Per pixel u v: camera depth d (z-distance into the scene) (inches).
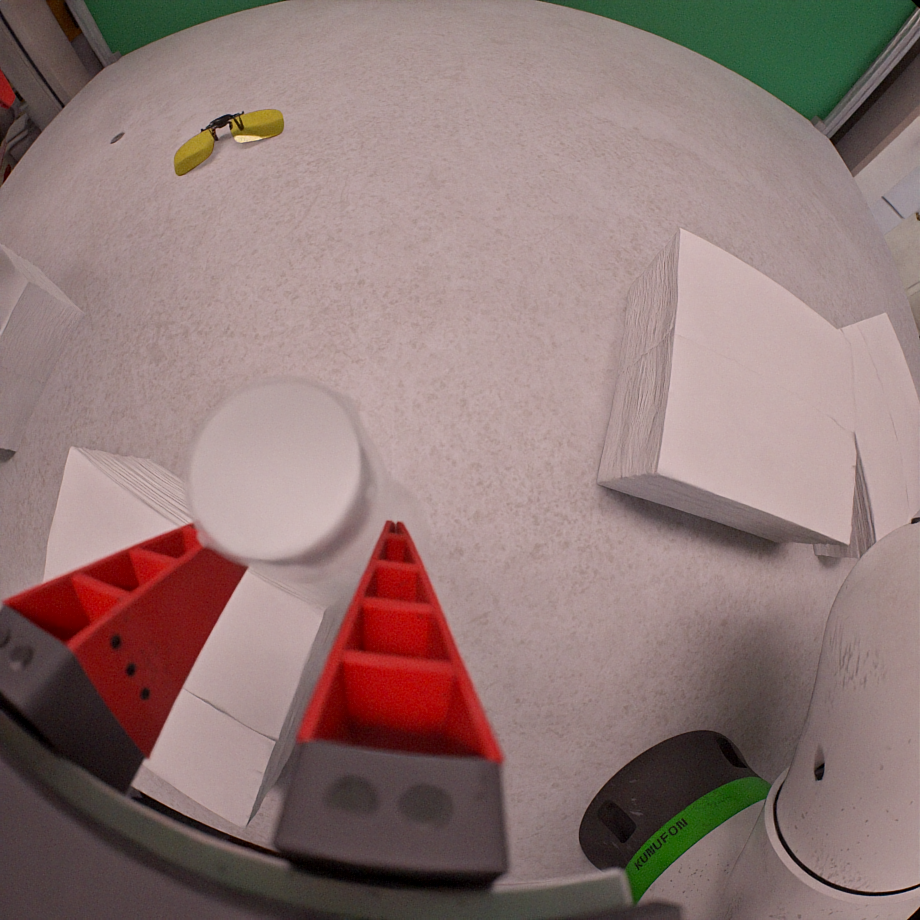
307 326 9.92
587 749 8.46
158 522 5.83
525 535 9.32
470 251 10.49
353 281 10.18
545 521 9.39
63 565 5.64
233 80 12.19
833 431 6.95
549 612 9.05
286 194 10.68
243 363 9.69
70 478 5.88
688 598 9.22
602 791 8.07
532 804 8.11
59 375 9.37
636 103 12.65
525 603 9.07
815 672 8.88
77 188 10.91
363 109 11.57
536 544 9.30
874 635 2.60
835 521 6.58
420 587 2.74
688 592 9.24
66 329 9.25
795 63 11.12
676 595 9.22
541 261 10.55
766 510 6.50
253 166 10.91
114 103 12.43
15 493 8.59
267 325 9.88
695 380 6.87
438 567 9.12
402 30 13.21
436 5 14.25
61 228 10.46
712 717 8.64
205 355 9.68
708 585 9.29
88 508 5.86
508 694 8.68
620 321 10.36
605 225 10.95
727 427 6.76
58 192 10.92
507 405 9.80
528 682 8.75
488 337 10.07
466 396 9.79
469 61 12.57
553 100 12.17
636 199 11.28
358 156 11.05
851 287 11.82
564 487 9.54
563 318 10.27
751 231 11.57
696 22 12.60
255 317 9.91
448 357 9.93
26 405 8.68
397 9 13.99
